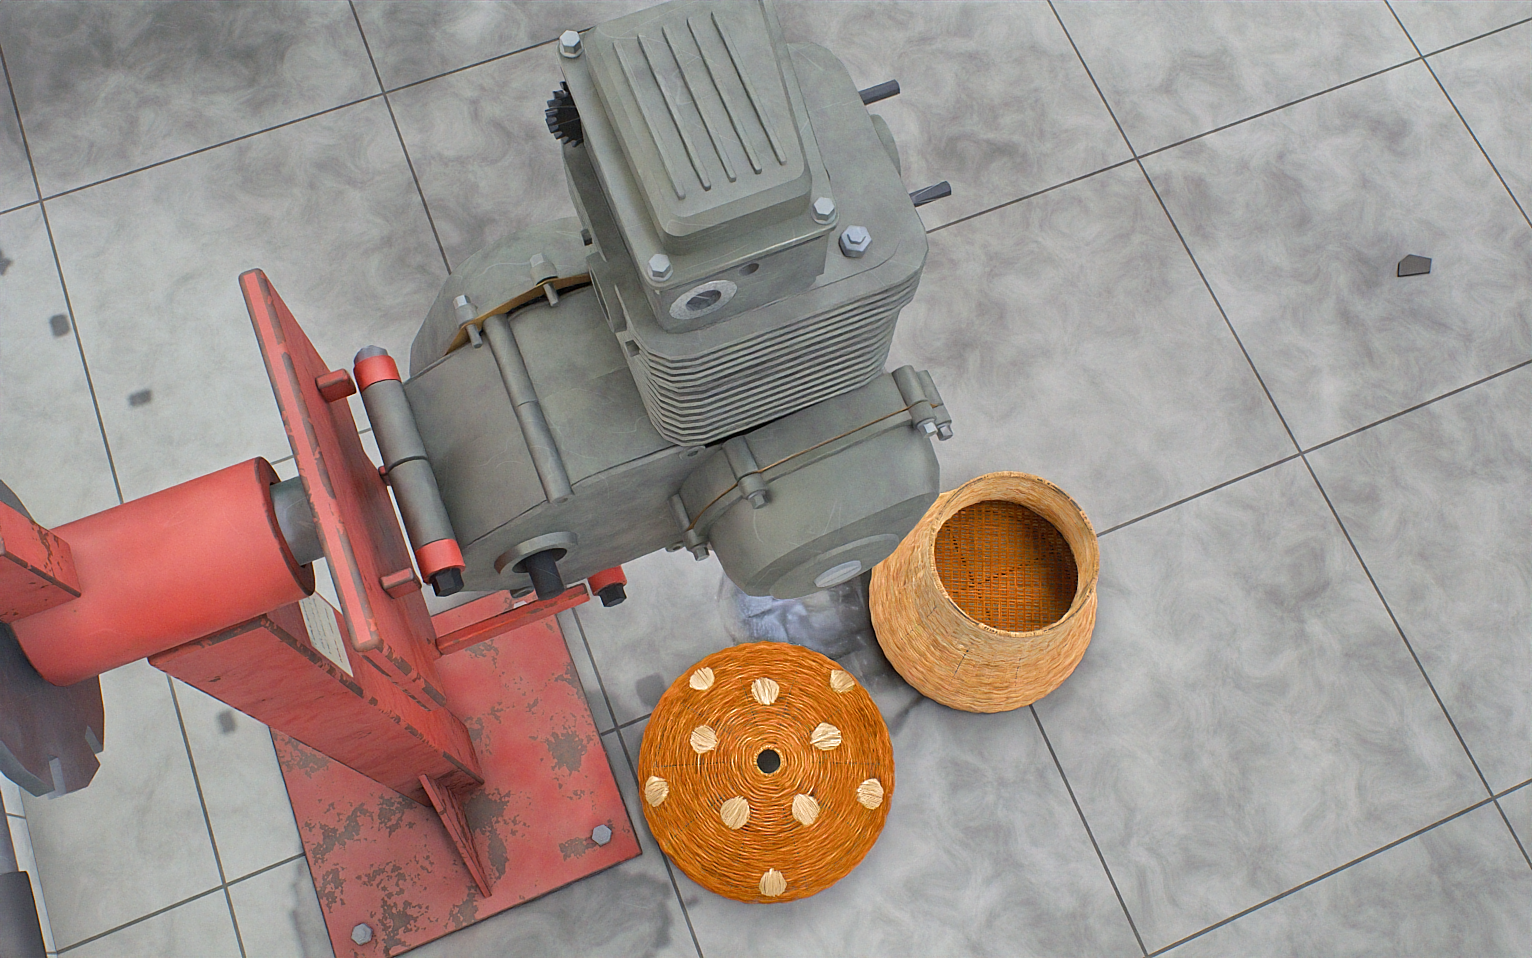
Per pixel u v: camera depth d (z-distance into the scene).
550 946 1.536
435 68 1.909
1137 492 1.743
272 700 0.972
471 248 1.820
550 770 1.589
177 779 1.579
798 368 0.719
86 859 1.546
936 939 1.555
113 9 1.920
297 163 1.851
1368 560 1.726
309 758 1.582
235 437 1.719
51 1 1.920
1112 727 1.643
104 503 1.684
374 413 0.795
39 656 0.745
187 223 1.815
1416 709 1.665
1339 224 1.885
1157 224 1.874
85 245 1.798
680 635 1.659
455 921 1.530
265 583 0.768
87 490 1.689
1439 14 2.009
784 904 1.561
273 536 0.761
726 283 0.614
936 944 1.553
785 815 1.489
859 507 0.786
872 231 0.665
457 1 1.948
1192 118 1.933
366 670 1.094
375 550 0.790
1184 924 1.571
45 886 1.535
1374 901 1.588
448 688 1.615
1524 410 1.803
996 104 1.927
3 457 1.698
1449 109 1.955
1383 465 1.769
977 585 1.647
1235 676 1.670
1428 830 1.617
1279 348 1.819
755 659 1.571
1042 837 1.597
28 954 0.710
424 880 1.543
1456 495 1.760
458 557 0.773
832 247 0.662
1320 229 1.881
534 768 1.589
